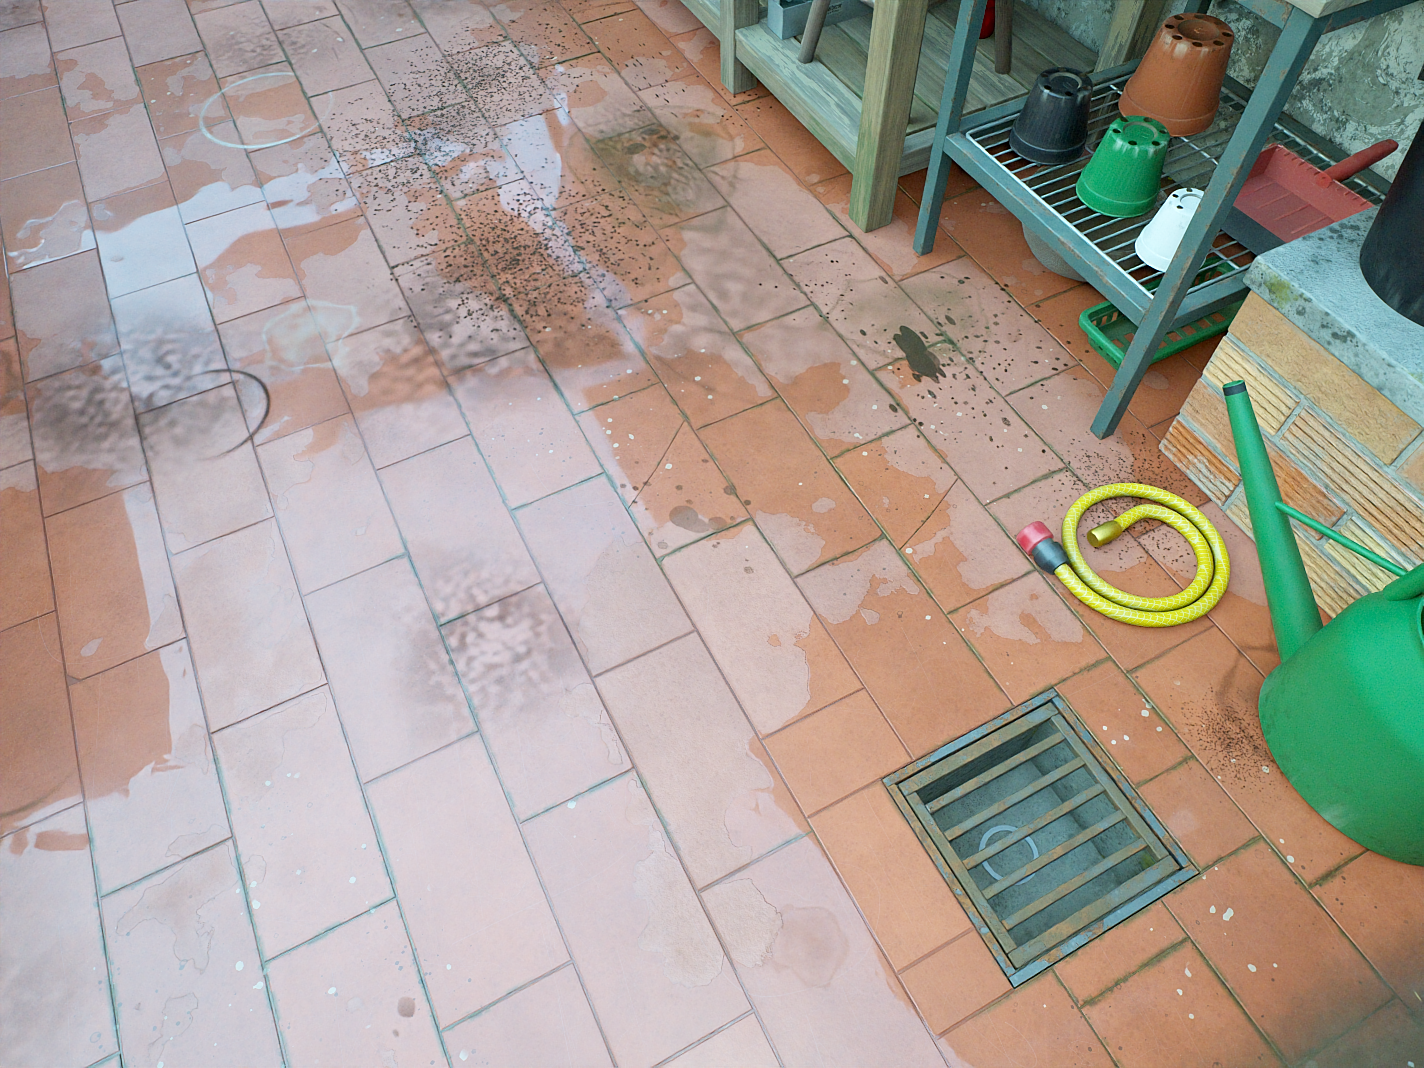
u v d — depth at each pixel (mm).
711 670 1171
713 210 1671
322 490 1339
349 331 1517
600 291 1560
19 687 1176
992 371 1443
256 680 1175
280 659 1191
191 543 1293
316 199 1709
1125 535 1272
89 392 1454
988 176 1353
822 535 1280
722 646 1190
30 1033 960
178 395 1446
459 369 1466
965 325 1499
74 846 1065
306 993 976
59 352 1503
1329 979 965
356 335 1512
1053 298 1529
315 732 1136
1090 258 1247
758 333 1497
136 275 1603
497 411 1416
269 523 1309
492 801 1084
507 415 1411
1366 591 1133
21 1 2127
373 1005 968
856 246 1610
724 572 1251
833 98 1632
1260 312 1107
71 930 1014
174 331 1524
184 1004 972
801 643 1190
